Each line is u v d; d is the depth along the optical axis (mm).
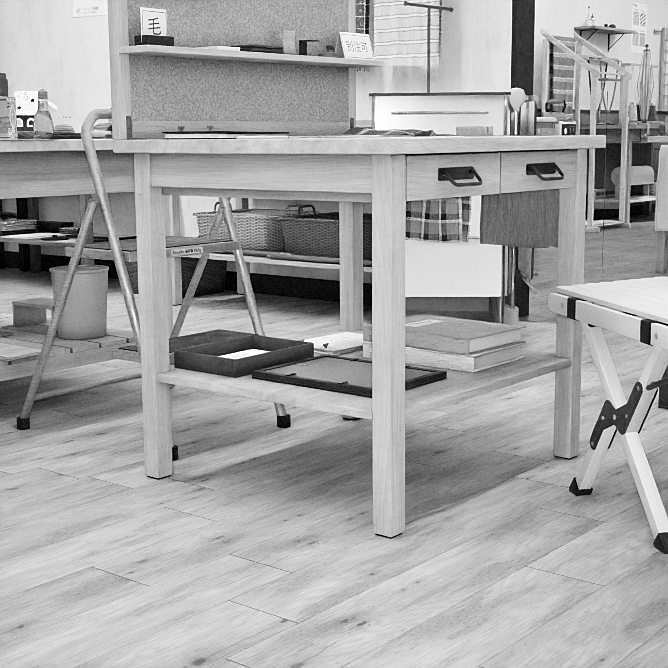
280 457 2810
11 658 1741
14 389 3594
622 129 9300
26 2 6544
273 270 5654
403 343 2201
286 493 2528
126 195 6239
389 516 2228
